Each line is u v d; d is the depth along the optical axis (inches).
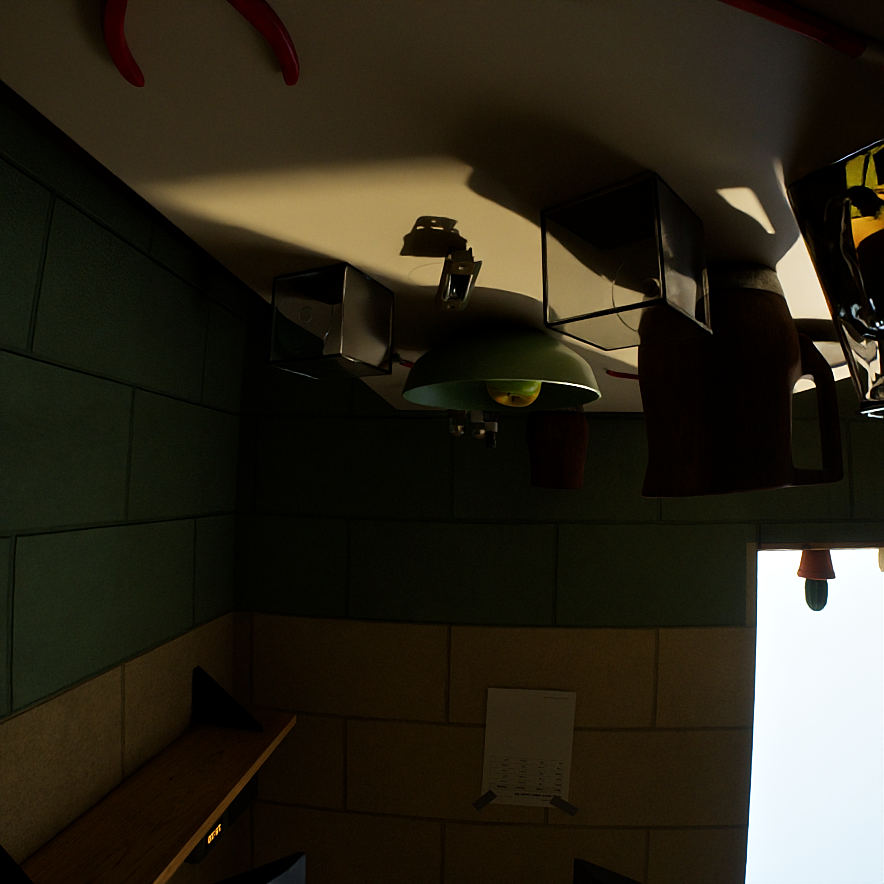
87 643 31.15
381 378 35.66
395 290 19.01
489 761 47.72
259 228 14.10
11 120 24.62
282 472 53.05
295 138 10.13
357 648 50.34
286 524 52.41
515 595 49.46
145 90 8.51
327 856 48.12
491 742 47.92
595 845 45.82
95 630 31.97
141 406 37.57
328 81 8.51
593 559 49.12
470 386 28.81
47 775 26.98
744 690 46.17
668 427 15.88
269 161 10.92
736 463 14.47
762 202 11.74
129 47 7.50
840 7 6.35
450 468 51.44
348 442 52.72
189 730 41.99
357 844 48.00
